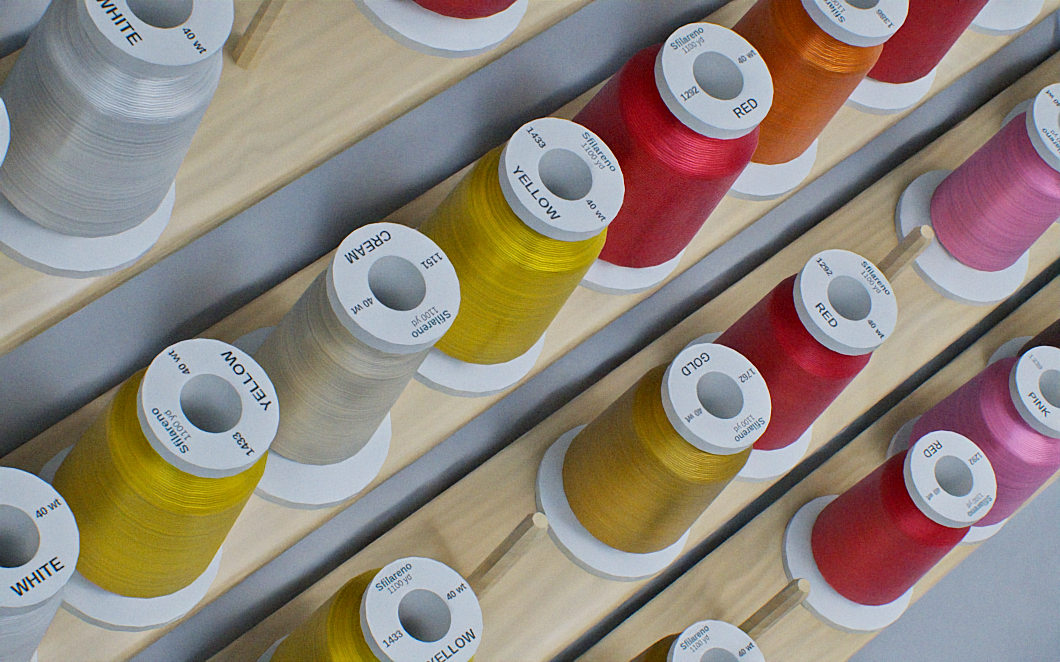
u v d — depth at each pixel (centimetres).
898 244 77.0
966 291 81.2
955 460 80.2
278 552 61.8
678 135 63.8
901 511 79.8
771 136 69.2
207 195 56.1
